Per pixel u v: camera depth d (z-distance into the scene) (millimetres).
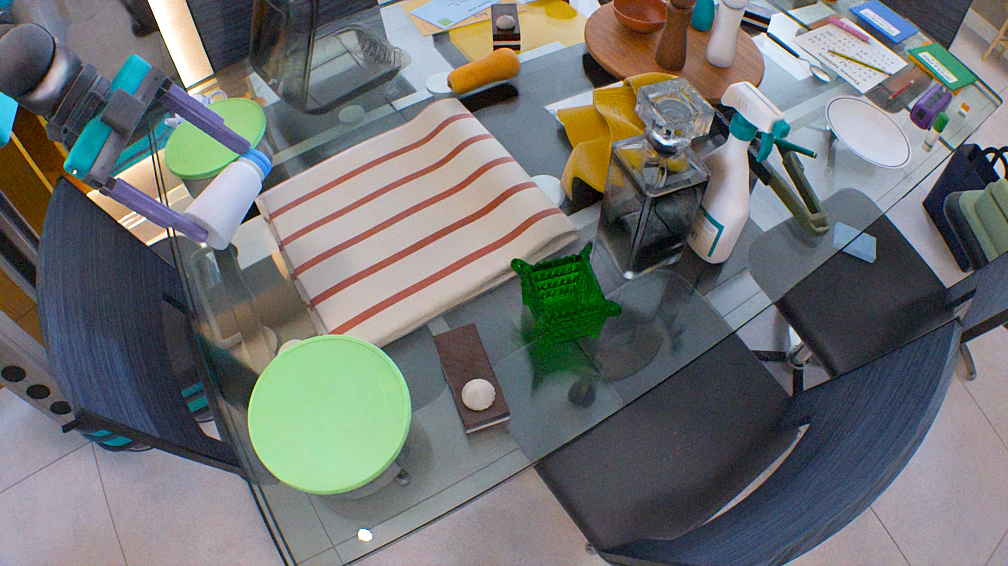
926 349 596
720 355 1011
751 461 900
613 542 843
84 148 425
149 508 1299
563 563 1241
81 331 670
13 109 707
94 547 1221
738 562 463
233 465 809
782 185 821
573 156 836
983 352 1452
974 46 2564
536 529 1289
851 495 479
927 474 1264
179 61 1414
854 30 1120
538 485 1348
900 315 1035
